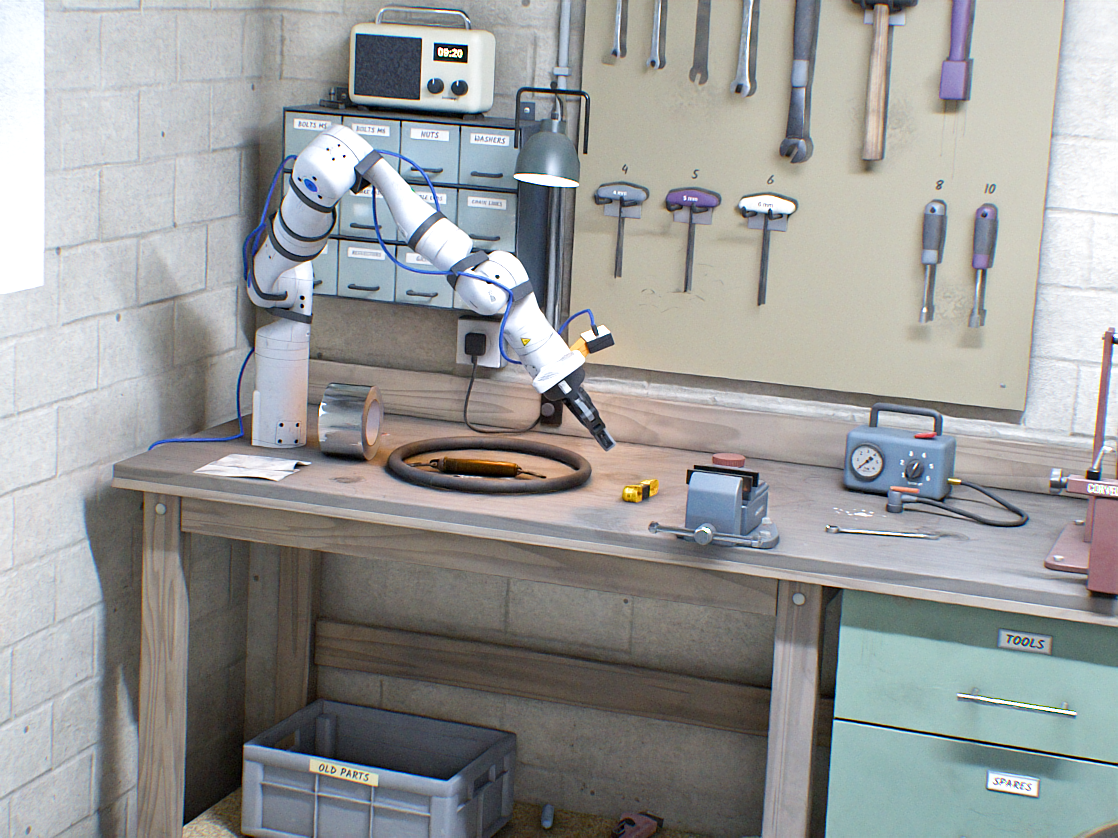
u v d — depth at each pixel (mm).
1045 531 3681
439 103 4094
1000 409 3967
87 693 3968
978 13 3841
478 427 4248
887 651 3458
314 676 4445
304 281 3945
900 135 3916
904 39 3888
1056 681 3381
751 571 3476
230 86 4213
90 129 3772
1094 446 3567
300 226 3705
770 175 4001
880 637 3458
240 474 3767
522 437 4180
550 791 4370
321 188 3574
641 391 4178
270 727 4549
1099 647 3352
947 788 3462
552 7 4115
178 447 3955
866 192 3951
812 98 3955
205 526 3838
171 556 3865
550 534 3576
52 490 3783
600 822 4230
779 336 4043
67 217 3734
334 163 3560
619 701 4236
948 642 3424
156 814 3957
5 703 3725
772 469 4024
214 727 4444
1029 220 3868
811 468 4048
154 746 3936
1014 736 3415
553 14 4117
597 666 4239
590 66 4077
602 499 3736
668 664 4248
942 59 3872
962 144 3884
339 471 3838
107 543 3972
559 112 4119
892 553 3490
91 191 3795
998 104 3854
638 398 4158
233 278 4306
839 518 3693
